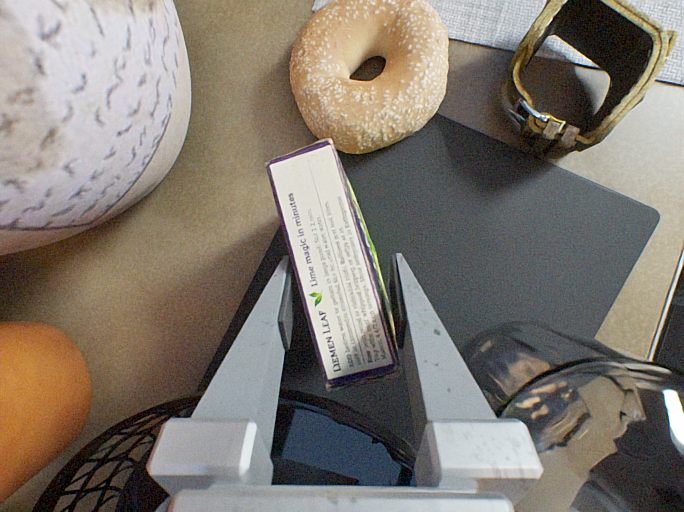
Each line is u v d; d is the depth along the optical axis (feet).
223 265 0.694
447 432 0.255
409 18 0.561
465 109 0.634
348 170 0.648
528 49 0.519
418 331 0.342
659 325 0.582
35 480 0.744
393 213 0.634
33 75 0.289
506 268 0.604
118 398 0.720
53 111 0.314
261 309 0.374
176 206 0.712
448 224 0.620
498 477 0.236
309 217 0.413
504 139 0.623
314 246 0.412
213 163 0.702
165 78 0.432
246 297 0.671
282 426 0.645
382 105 0.556
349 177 0.648
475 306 0.610
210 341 0.694
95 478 0.724
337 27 0.583
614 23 0.486
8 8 0.260
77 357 0.719
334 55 0.591
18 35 0.271
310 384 0.649
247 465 0.247
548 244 0.595
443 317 0.617
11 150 0.306
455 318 0.614
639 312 0.585
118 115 0.374
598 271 0.583
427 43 0.550
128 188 0.471
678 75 0.581
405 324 0.367
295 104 0.680
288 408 0.644
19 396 0.569
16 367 0.587
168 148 0.510
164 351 0.708
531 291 0.597
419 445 0.308
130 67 0.367
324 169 0.410
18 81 0.282
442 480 0.241
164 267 0.712
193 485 0.258
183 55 0.489
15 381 0.572
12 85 0.280
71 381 0.680
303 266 0.413
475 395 0.287
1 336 0.615
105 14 0.327
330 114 0.570
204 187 0.704
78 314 0.739
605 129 0.487
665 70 0.584
